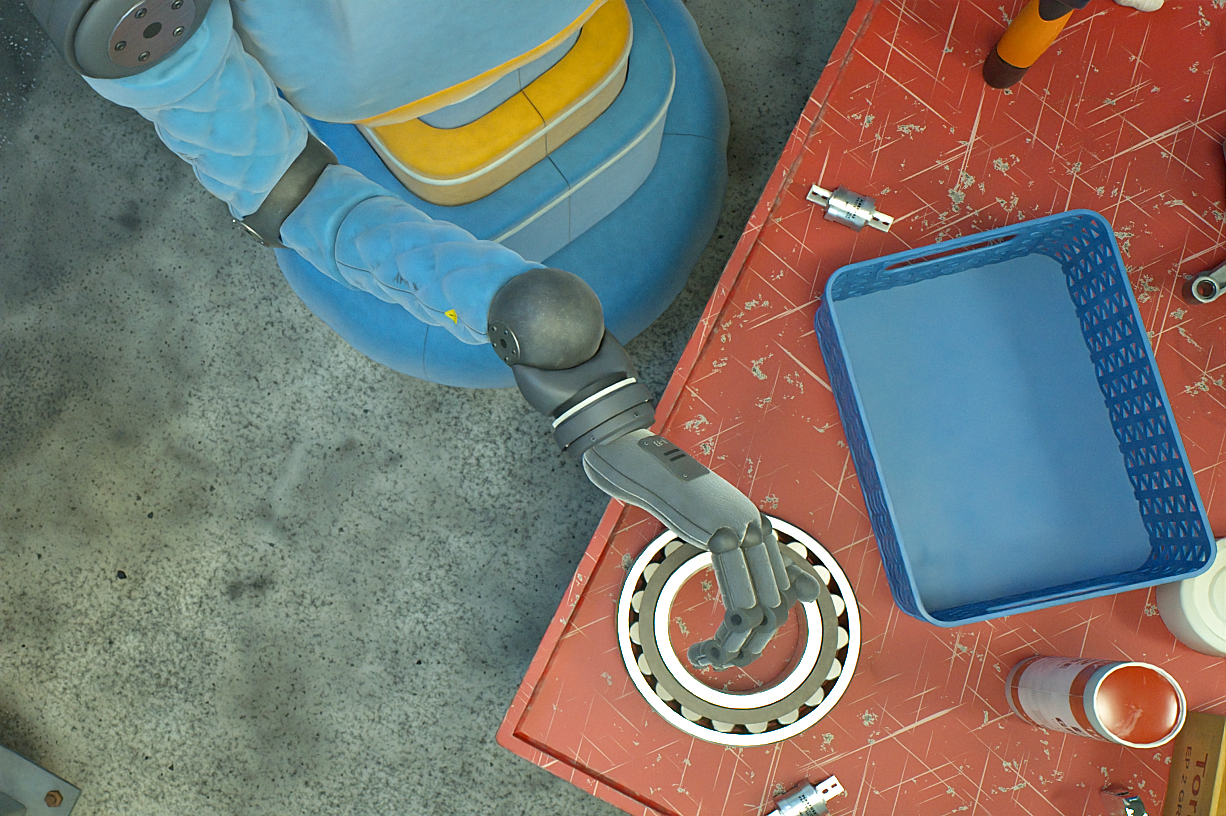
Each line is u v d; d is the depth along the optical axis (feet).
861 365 4.582
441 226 3.979
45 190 7.708
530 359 3.627
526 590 7.060
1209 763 4.082
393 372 7.292
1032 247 4.462
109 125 7.693
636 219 6.596
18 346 7.628
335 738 7.123
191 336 7.483
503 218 5.787
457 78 4.402
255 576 7.282
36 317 7.631
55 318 7.614
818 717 4.359
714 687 4.561
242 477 7.352
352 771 7.092
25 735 7.375
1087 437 4.452
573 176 5.768
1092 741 4.372
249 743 7.188
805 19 7.171
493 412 7.188
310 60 4.072
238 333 7.445
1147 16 4.592
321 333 7.375
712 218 6.724
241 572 7.296
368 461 7.259
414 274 3.916
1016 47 4.373
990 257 4.476
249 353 7.423
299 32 3.932
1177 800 4.233
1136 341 4.176
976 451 4.498
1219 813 4.284
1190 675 4.351
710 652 3.489
